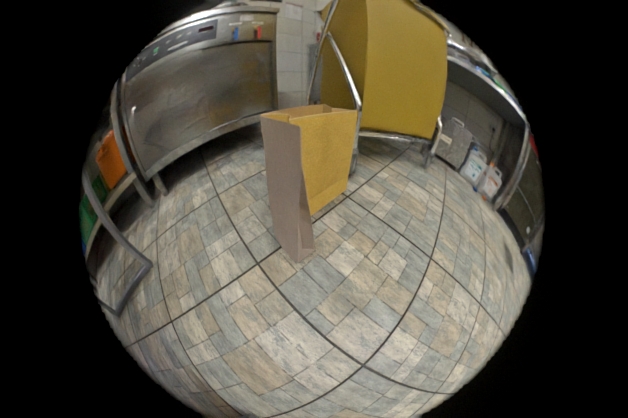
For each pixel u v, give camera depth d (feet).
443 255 1.011
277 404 0.242
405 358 0.462
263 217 1.341
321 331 0.710
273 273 0.987
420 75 0.841
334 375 0.467
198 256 1.011
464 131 1.617
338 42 0.966
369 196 1.558
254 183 1.694
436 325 0.577
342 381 0.423
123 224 1.055
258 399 0.252
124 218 1.159
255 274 0.971
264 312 0.783
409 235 1.202
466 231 1.174
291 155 0.531
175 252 0.991
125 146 0.548
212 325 0.639
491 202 1.668
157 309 0.525
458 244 1.066
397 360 0.470
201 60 0.730
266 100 2.011
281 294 0.888
